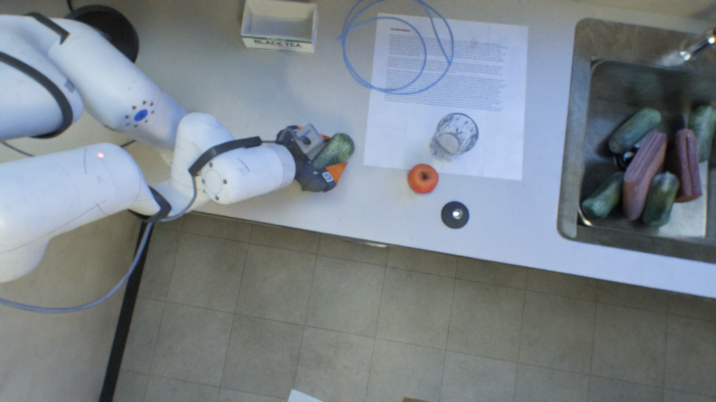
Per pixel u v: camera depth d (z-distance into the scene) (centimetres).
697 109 94.6
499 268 169.3
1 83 41.9
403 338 165.6
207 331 166.3
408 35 86.5
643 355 164.3
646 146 87.1
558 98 84.5
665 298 167.4
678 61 85.3
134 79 54.1
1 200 35.2
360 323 166.5
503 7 87.4
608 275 79.5
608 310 166.8
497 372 163.6
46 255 115.1
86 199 41.6
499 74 85.2
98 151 44.4
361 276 169.1
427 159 82.7
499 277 168.8
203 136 55.8
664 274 79.5
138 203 49.0
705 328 165.7
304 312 167.2
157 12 87.6
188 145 56.2
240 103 84.7
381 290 168.3
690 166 84.4
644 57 85.4
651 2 84.1
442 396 162.4
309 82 85.3
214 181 55.0
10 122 42.9
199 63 85.9
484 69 85.4
